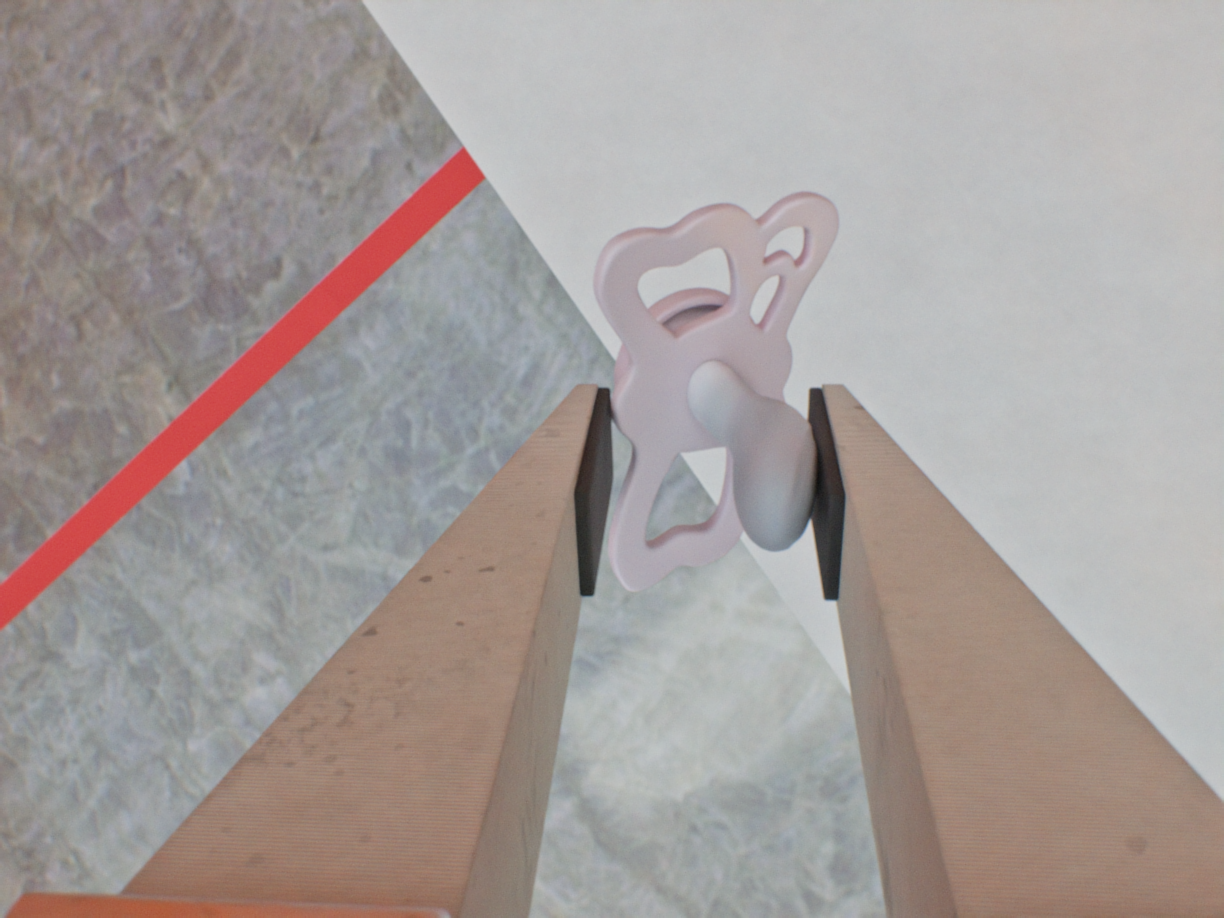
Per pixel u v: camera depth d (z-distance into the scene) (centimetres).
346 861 7.7
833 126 32.5
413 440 36.3
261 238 37.3
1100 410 31.0
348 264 36.6
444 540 11.9
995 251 31.5
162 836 39.2
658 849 34.8
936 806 8.0
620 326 14.5
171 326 38.3
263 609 37.9
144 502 38.9
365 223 36.4
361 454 36.7
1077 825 7.7
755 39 33.0
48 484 39.8
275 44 36.9
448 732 8.9
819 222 14.9
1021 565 31.7
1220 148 30.0
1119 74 30.6
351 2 36.2
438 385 36.0
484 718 9.1
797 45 32.7
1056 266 31.2
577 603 13.6
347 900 7.3
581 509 13.3
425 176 35.8
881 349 32.4
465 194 35.4
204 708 38.6
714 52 33.3
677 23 33.5
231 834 7.9
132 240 38.6
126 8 38.2
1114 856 7.5
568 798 35.4
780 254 15.2
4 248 39.9
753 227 14.4
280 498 37.5
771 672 33.7
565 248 34.7
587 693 35.1
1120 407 30.9
